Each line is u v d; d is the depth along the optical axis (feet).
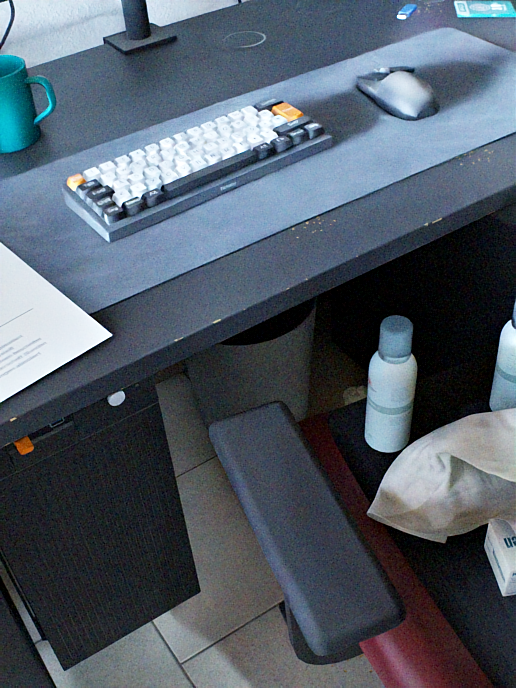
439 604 2.617
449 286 4.243
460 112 3.222
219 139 2.972
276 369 4.765
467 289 4.124
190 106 3.455
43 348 2.343
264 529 2.148
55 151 3.254
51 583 3.047
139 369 2.323
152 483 3.049
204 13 4.293
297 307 5.246
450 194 2.799
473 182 2.847
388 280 4.718
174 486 3.131
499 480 2.875
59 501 2.815
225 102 3.435
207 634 4.340
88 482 2.853
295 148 2.992
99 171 2.888
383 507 2.854
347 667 4.142
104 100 3.573
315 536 2.113
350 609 1.952
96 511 2.962
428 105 3.168
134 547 3.206
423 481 2.912
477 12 3.994
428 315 4.523
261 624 4.360
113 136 3.307
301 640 2.582
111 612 3.355
